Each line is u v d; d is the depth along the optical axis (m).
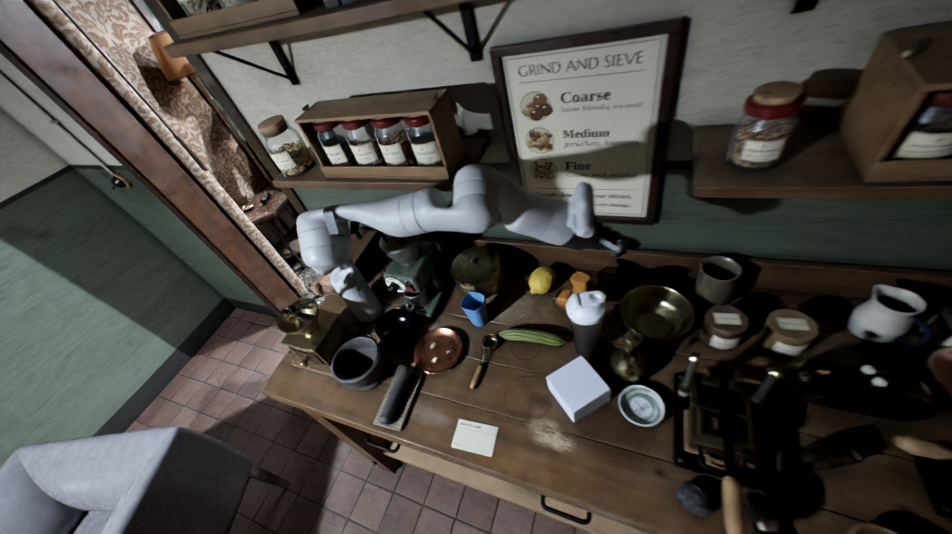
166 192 1.914
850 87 0.681
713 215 0.941
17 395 1.952
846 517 0.697
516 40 0.803
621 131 0.854
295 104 1.155
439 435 0.962
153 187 1.875
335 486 1.809
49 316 2.014
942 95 0.516
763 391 0.753
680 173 0.891
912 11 0.597
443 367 1.090
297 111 1.173
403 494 1.711
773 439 0.792
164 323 2.473
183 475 1.362
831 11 0.621
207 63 1.160
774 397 0.842
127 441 1.392
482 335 1.135
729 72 0.718
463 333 1.157
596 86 0.803
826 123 0.706
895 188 0.579
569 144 0.922
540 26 0.768
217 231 2.157
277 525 1.757
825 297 0.966
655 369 0.943
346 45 0.950
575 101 0.841
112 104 1.709
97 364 2.200
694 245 1.025
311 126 0.979
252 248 2.361
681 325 0.980
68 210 2.035
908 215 0.801
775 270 0.966
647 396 0.895
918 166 0.560
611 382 0.947
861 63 0.655
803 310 0.956
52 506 1.451
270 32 0.726
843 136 0.668
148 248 2.356
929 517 0.678
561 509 1.367
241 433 2.135
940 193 0.567
